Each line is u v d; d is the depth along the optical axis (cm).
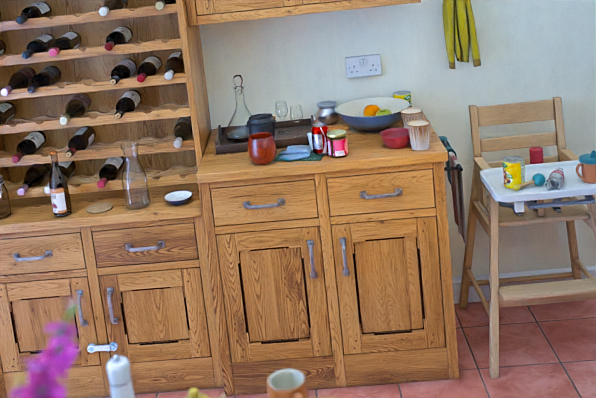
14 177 362.0
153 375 327.2
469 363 324.9
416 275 309.6
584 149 358.6
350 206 304.9
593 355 321.1
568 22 349.2
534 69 353.3
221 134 348.9
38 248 319.7
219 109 362.5
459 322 356.3
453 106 357.7
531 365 319.0
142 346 325.2
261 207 302.6
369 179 302.8
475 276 370.4
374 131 331.7
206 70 359.6
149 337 325.4
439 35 352.5
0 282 323.0
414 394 308.9
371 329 314.2
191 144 324.5
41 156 328.1
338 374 317.1
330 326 313.8
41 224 315.6
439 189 302.3
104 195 337.5
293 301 313.6
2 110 338.8
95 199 333.9
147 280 320.2
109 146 345.4
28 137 341.7
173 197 322.8
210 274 312.1
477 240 368.1
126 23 347.6
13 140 359.0
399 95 345.7
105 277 320.7
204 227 308.9
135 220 313.6
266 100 360.9
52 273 321.3
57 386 112.3
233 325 315.4
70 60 351.5
